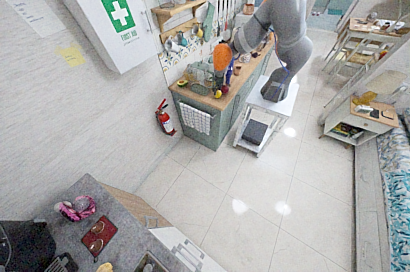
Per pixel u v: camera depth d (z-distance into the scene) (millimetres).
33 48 535
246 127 1704
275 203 1413
